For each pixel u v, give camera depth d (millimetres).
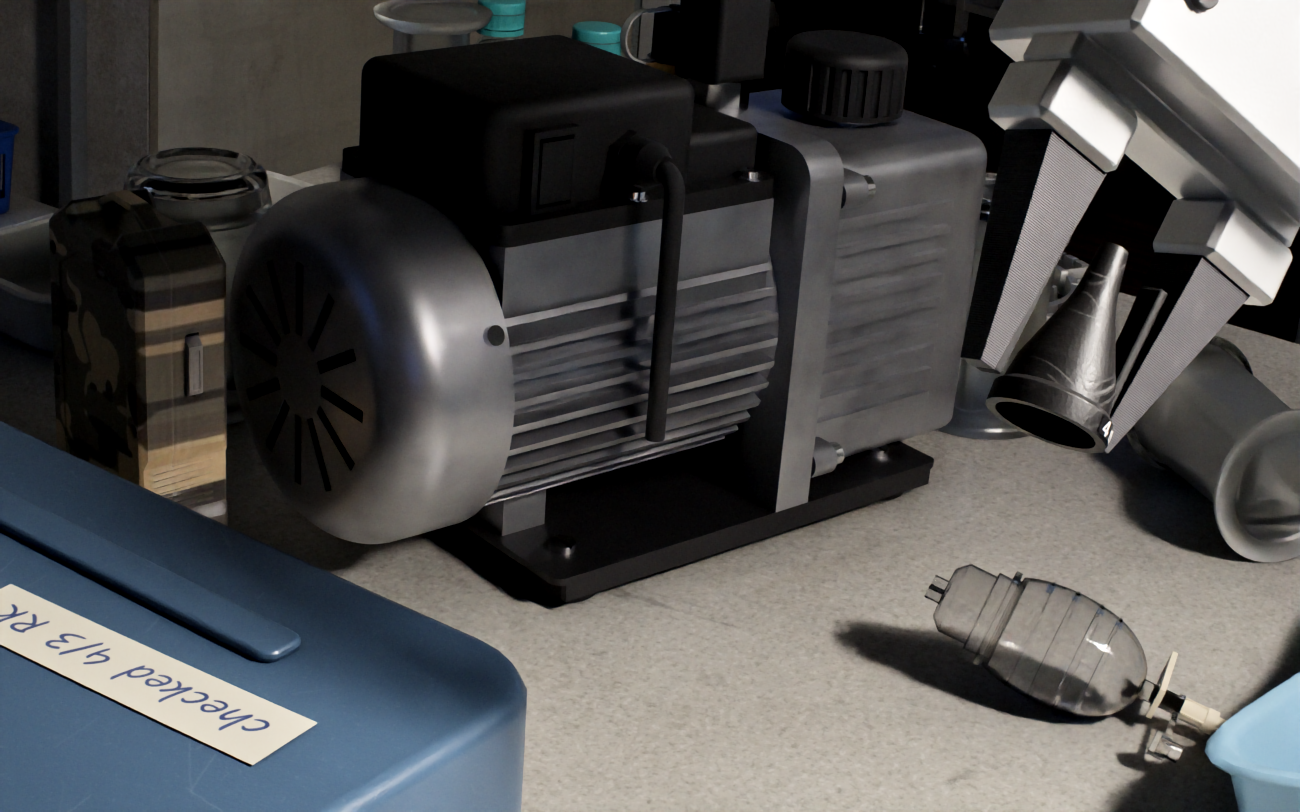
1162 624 708
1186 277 357
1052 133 339
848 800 595
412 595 691
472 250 634
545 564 688
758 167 708
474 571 710
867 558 741
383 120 664
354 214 629
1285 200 358
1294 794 558
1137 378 355
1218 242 355
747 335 707
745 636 682
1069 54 339
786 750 618
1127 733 639
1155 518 789
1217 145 352
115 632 409
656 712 634
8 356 854
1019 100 341
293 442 664
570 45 701
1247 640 701
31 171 2895
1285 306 3514
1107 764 621
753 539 734
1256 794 563
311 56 2916
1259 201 360
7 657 397
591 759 606
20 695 385
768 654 672
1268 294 361
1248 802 567
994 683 664
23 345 867
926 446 838
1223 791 610
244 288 670
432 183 649
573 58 683
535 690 640
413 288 617
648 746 615
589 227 647
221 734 378
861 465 780
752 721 633
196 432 639
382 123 665
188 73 2725
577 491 741
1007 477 815
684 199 645
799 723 633
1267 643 700
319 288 632
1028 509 789
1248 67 338
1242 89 338
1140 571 746
